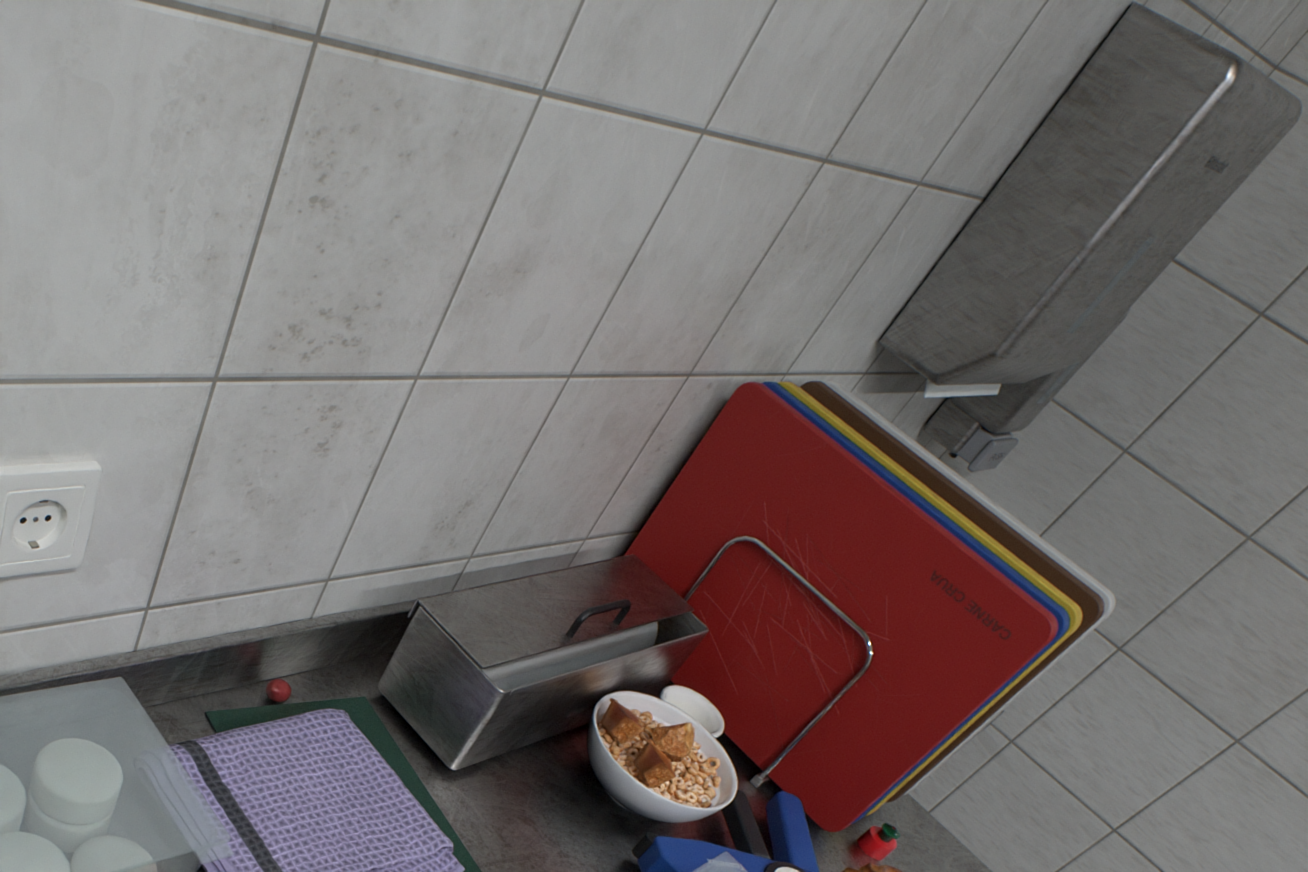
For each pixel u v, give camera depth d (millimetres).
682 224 898
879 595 1072
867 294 1174
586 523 1204
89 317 643
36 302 616
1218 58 991
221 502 833
